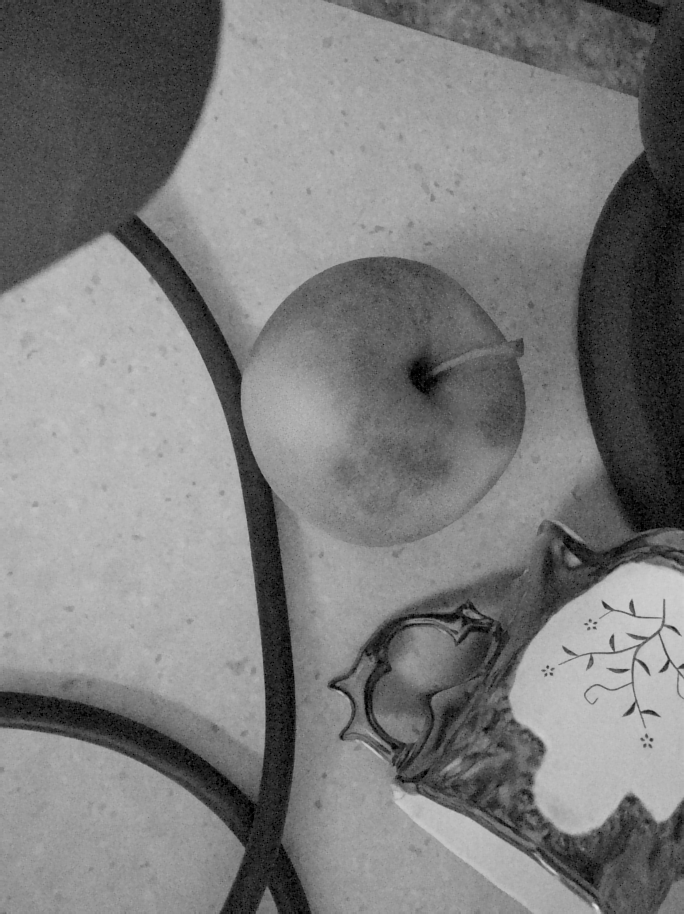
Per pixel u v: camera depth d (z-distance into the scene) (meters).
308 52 0.227
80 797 0.177
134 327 0.196
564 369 0.250
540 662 0.182
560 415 0.246
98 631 0.183
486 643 0.224
